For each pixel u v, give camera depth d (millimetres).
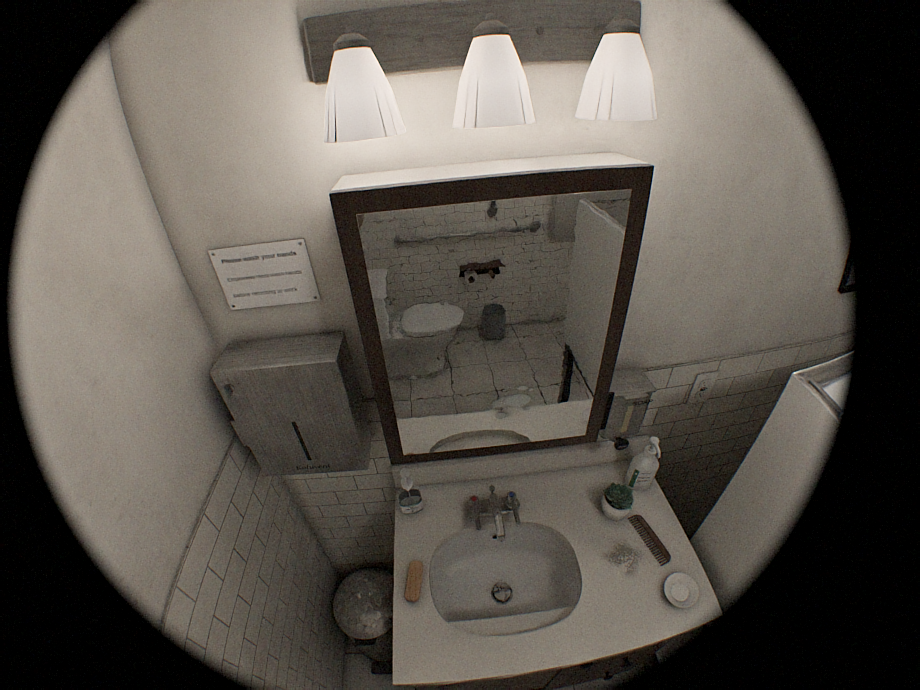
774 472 624
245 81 565
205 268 731
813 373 576
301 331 822
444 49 543
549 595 928
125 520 492
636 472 971
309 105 593
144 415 581
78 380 455
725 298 838
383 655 1241
